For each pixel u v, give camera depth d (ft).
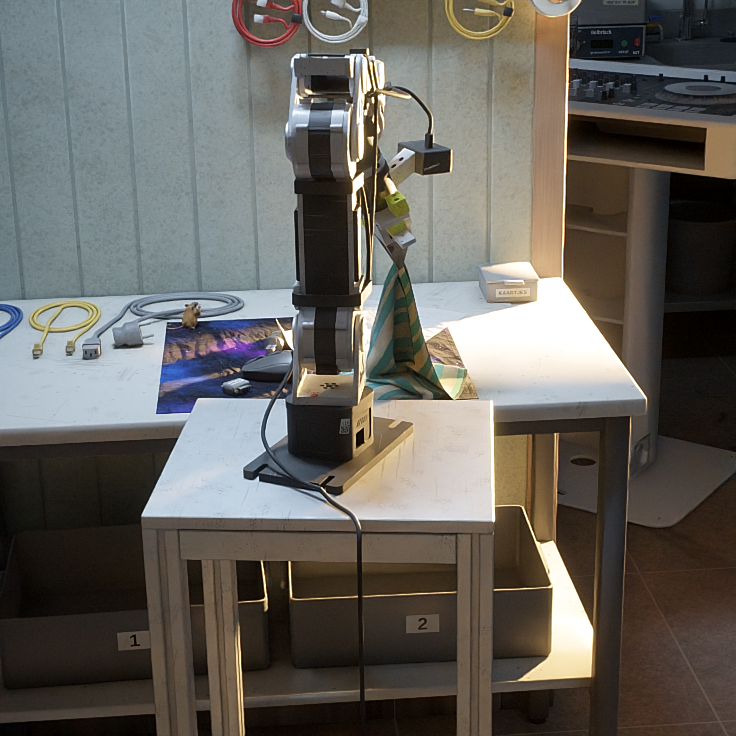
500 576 8.582
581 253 12.918
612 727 7.570
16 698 7.510
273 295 8.435
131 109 8.176
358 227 5.792
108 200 8.325
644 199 11.978
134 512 8.950
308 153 5.574
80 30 8.013
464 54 8.227
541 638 7.744
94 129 8.191
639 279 12.172
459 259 8.607
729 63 15.962
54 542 8.391
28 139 8.181
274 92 8.207
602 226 12.140
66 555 8.425
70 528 8.383
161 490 5.754
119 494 8.904
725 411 14.257
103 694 7.530
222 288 8.546
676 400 14.542
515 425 7.006
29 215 8.317
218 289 8.546
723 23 16.319
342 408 5.835
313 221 5.771
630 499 12.388
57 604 8.364
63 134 8.188
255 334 7.799
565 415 6.875
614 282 12.817
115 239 8.400
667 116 10.723
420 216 8.507
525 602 7.669
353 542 5.535
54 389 7.109
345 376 6.060
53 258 8.407
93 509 8.922
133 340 7.621
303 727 9.455
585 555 11.563
